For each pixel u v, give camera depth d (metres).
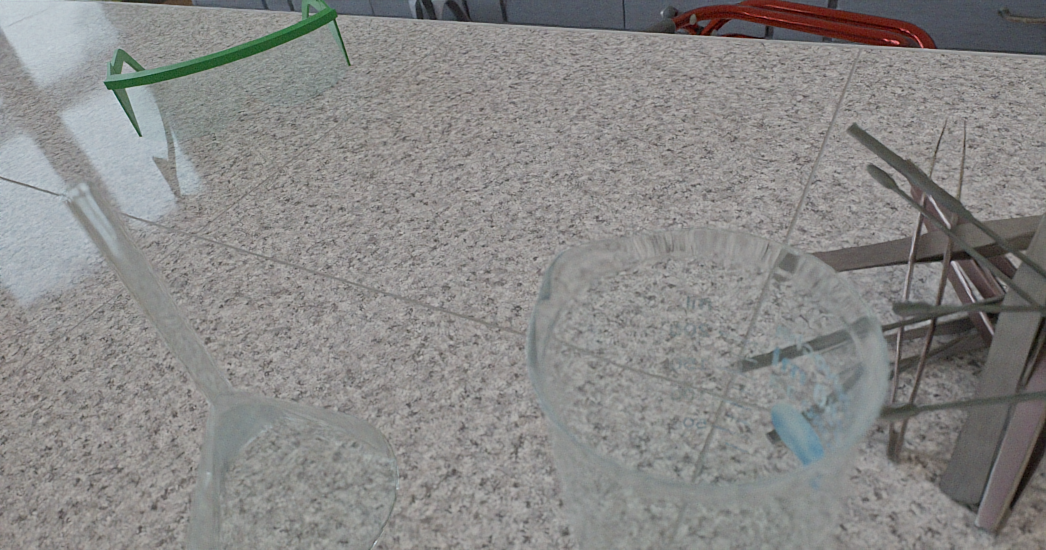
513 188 0.366
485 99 0.451
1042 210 0.290
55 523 0.246
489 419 0.251
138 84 0.442
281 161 0.430
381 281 0.323
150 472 0.257
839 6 1.538
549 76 0.463
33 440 0.279
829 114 0.372
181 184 0.428
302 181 0.407
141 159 0.464
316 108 0.482
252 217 0.385
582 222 0.333
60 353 0.319
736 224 0.314
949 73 0.385
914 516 0.200
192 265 0.358
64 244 0.394
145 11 0.742
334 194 0.390
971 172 0.316
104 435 0.275
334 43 0.576
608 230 0.325
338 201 0.383
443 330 0.291
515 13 1.968
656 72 0.443
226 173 0.429
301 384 0.280
